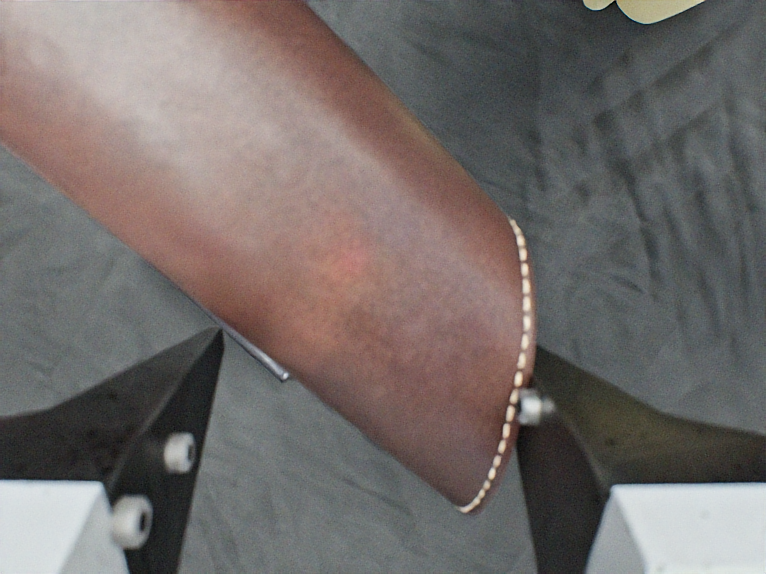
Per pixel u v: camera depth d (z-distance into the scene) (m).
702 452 0.081
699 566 0.063
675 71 0.340
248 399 0.364
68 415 0.088
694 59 0.339
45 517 0.066
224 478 0.368
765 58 0.338
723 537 0.066
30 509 0.067
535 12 0.341
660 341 0.352
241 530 0.370
